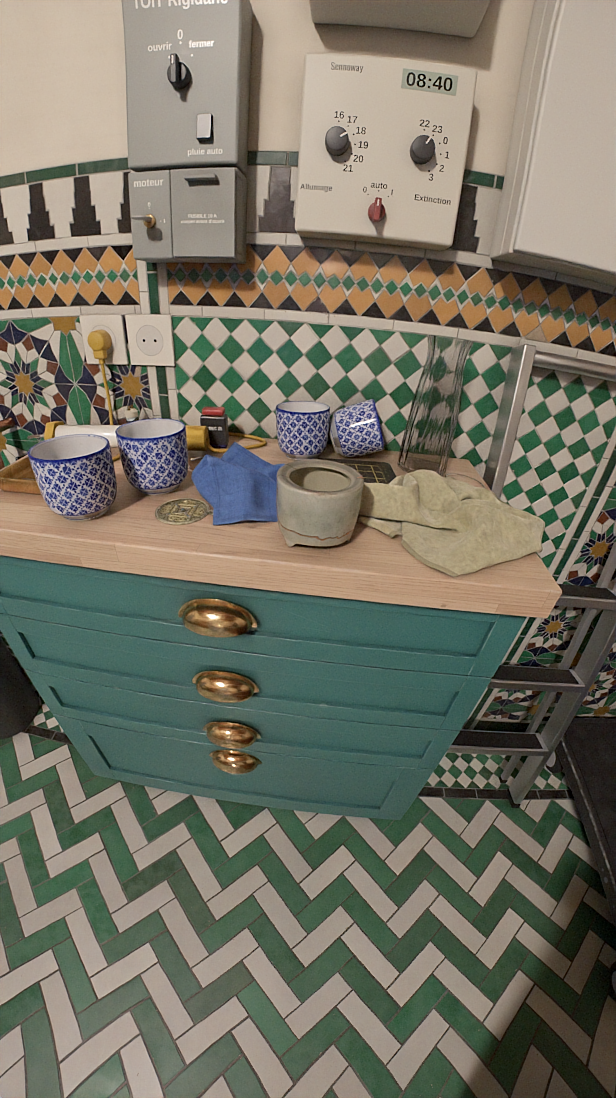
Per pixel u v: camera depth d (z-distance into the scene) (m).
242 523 0.428
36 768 0.945
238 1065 0.486
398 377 0.608
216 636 0.445
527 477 0.682
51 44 0.368
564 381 0.581
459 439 0.656
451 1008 0.573
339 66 0.350
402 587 0.375
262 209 0.490
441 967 0.645
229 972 0.627
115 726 0.665
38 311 0.585
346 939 0.697
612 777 0.864
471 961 0.651
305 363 0.610
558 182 0.366
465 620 0.444
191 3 0.313
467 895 0.774
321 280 0.539
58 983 0.552
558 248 0.408
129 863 0.789
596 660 0.735
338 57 0.344
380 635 0.470
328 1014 0.570
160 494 0.472
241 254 0.505
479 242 0.488
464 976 0.625
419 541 0.408
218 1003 0.573
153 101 0.376
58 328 0.600
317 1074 0.481
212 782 0.781
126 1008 0.540
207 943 0.670
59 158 0.453
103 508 0.409
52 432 0.546
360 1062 0.498
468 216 0.470
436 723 0.559
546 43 0.296
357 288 0.540
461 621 0.445
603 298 0.503
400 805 0.752
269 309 0.567
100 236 0.517
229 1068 0.481
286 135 0.435
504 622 0.430
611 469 0.654
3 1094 0.423
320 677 0.516
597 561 0.770
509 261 0.489
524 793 0.919
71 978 0.565
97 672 0.567
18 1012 0.499
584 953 0.635
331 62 0.348
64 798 0.892
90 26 0.357
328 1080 0.474
